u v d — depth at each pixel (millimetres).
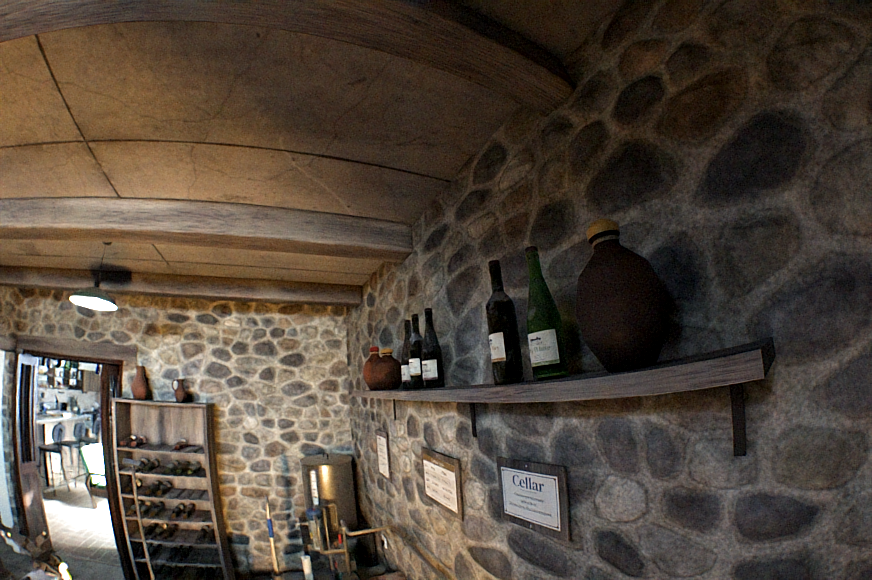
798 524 195
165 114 715
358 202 1445
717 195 407
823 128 204
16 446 1070
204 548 1865
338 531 2048
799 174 262
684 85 433
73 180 790
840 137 179
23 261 1177
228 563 1826
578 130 716
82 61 397
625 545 492
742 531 282
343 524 1647
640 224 571
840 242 209
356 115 928
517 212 945
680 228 488
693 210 459
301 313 3027
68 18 215
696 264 456
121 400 1734
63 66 369
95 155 735
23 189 665
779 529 220
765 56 260
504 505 853
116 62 466
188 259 1762
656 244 538
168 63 553
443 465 1217
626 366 424
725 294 405
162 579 1401
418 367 1238
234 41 570
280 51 642
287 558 2215
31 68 295
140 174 929
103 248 1376
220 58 605
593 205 683
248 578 1968
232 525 2103
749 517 277
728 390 377
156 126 745
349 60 717
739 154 351
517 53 593
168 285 1899
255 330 2764
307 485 2157
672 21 407
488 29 572
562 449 713
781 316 302
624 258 438
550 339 625
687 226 474
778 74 249
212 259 1821
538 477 748
